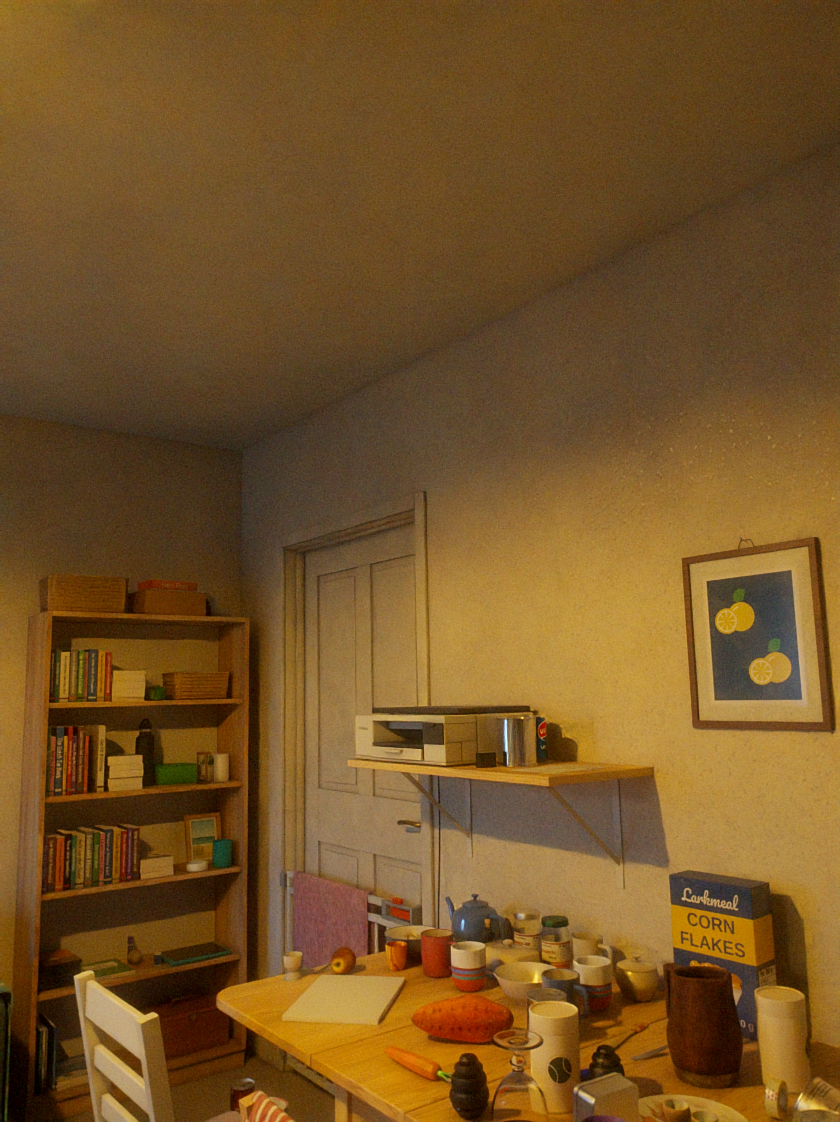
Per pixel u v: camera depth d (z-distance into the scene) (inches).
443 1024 69.21
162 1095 62.74
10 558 136.97
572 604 94.27
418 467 118.38
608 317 93.06
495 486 105.59
